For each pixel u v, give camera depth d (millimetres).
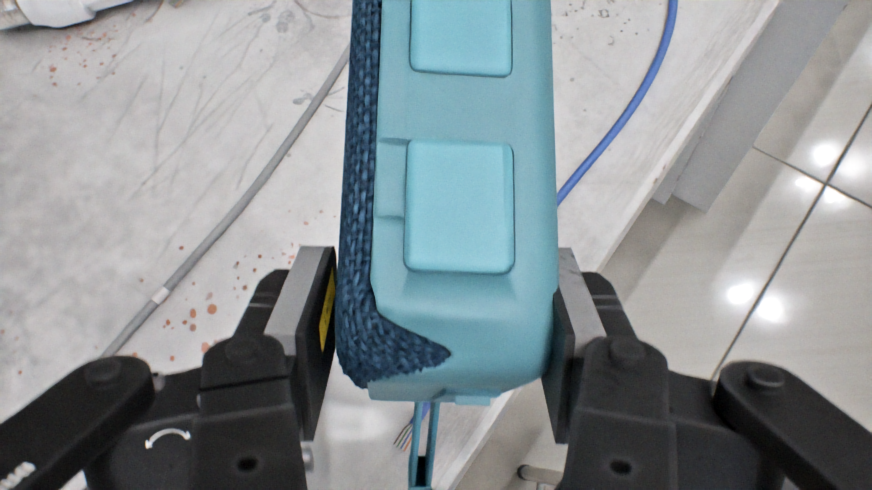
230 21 467
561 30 448
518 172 130
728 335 1252
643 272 1307
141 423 100
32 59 464
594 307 122
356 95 136
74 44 467
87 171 428
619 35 443
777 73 973
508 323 123
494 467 1188
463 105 133
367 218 128
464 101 133
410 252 124
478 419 356
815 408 96
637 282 1300
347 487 347
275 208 410
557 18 452
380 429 357
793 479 89
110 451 99
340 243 134
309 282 130
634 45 440
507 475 1180
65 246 408
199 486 75
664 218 1347
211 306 387
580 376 111
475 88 134
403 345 122
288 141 421
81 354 382
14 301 397
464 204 127
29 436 90
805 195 1348
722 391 101
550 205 131
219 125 435
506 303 123
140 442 100
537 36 139
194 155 427
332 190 412
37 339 387
